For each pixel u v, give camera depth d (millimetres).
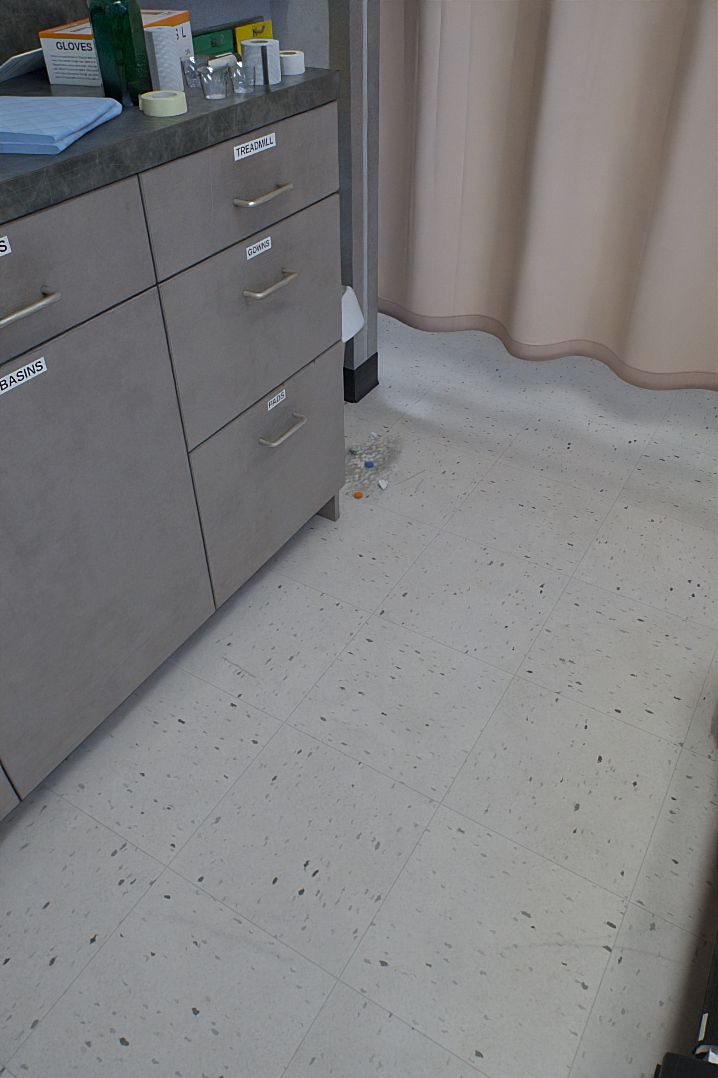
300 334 1369
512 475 1923
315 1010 1029
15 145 864
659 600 1595
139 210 965
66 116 918
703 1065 843
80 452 1016
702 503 1834
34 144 860
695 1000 1034
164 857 1190
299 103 1152
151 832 1220
